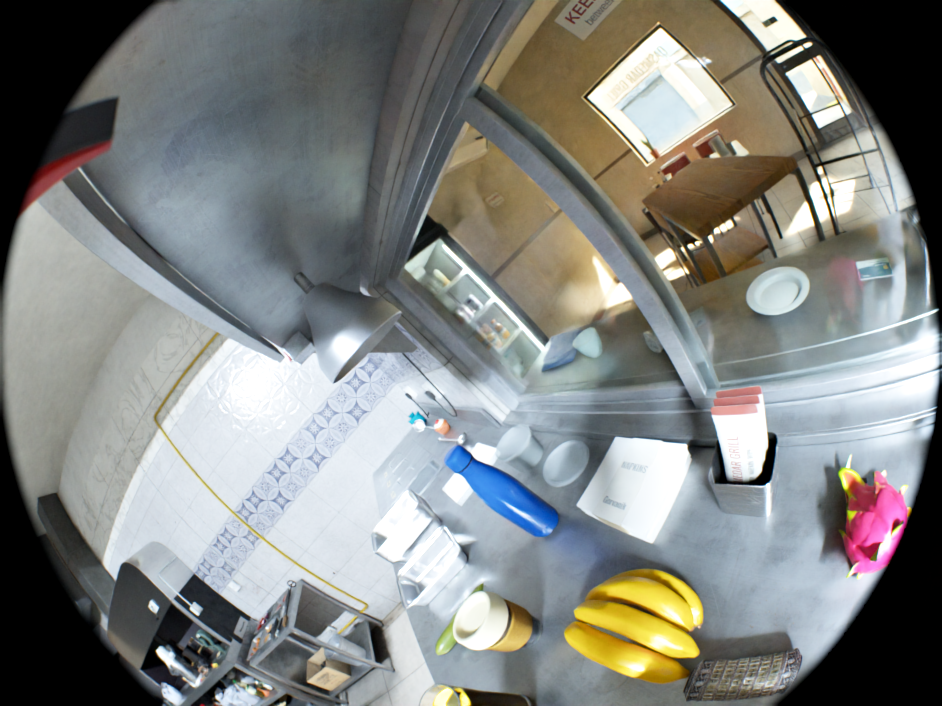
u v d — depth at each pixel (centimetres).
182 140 8.5
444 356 86.8
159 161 7.9
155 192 9.3
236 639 71.6
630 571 24.4
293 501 150.0
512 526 51.8
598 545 33.9
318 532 151.7
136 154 5.5
